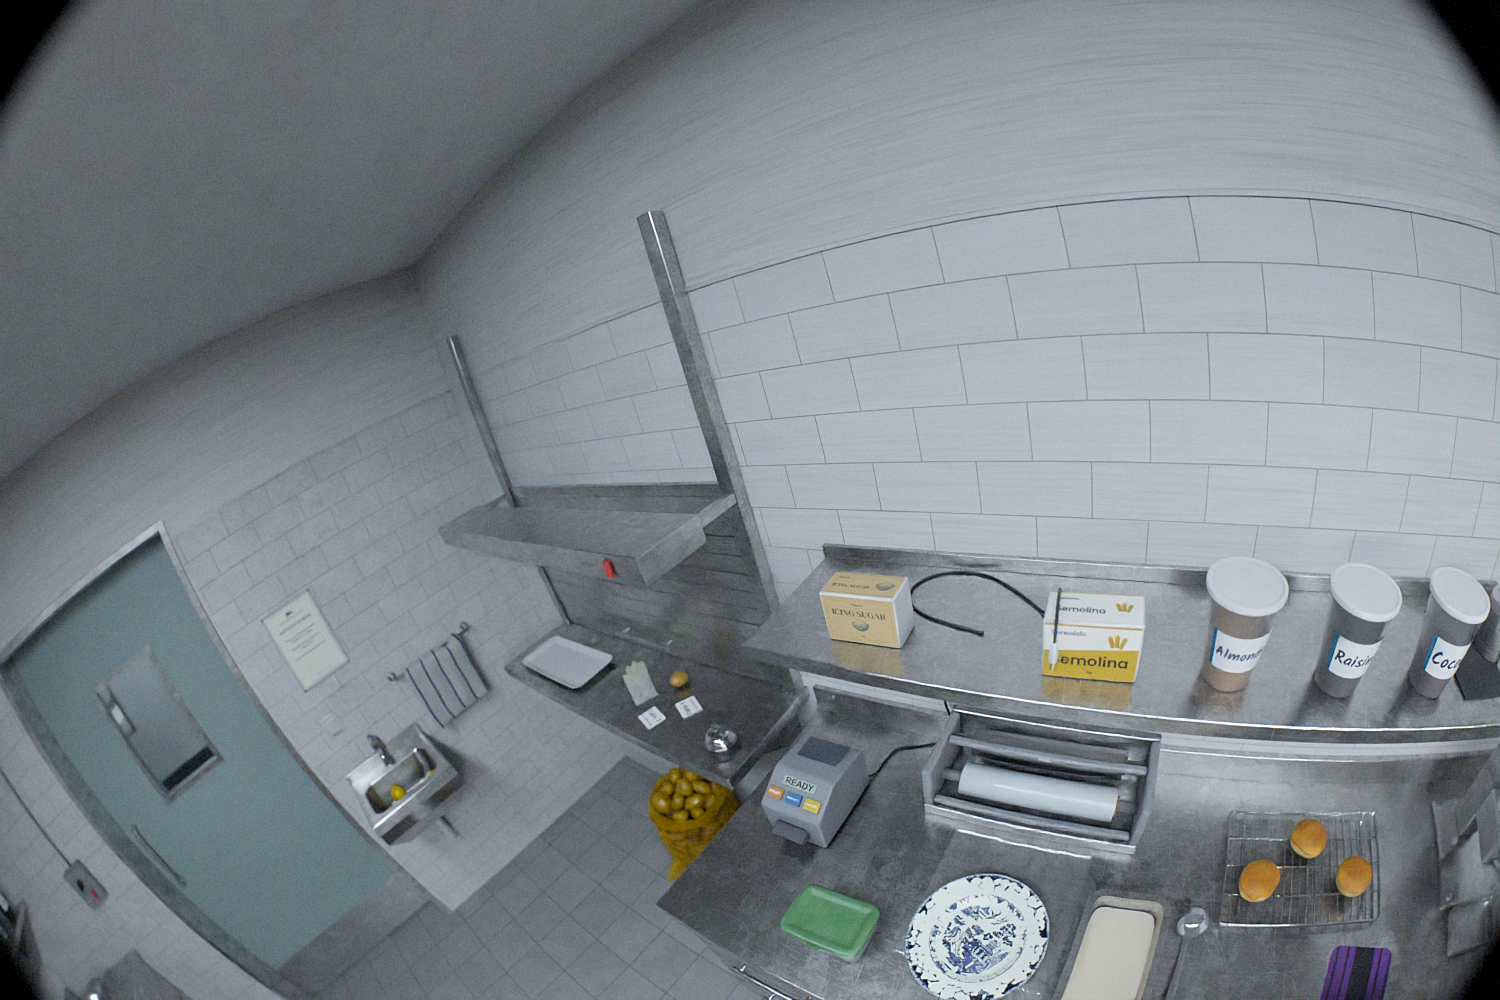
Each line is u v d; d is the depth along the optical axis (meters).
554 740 2.340
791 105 0.723
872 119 0.669
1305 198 0.337
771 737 1.311
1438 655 0.240
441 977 1.474
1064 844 0.815
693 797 1.813
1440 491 0.312
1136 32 0.367
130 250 0.418
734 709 1.419
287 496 1.425
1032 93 0.515
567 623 2.117
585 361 1.336
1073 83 0.472
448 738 1.923
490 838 2.033
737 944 0.837
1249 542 0.603
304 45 0.335
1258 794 0.664
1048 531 0.835
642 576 0.994
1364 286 0.324
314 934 1.365
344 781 1.540
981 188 0.640
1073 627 0.603
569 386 1.427
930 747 1.178
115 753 0.832
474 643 2.040
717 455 1.160
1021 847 0.851
